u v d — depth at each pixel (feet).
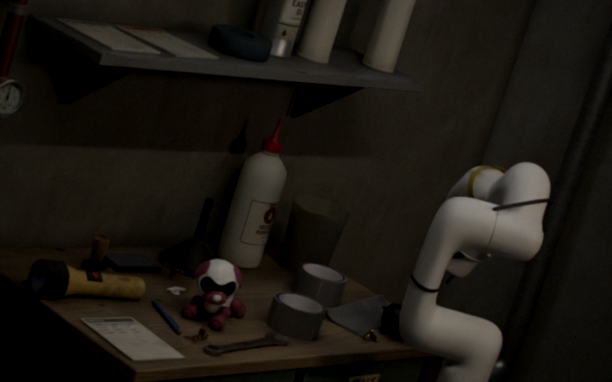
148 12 9.907
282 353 9.519
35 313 9.314
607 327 11.928
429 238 9.175
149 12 9.913
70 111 9.793
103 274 9.465
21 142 9.634
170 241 10.766
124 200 10.355
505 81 12.525
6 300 9.489
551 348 12.241
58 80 9.644
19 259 9.718
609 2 11.965
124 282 9.519
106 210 10.285
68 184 9.997
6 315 9.699
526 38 12.436
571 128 12.160
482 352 9.330
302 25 10.830
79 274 9.338
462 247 9.150
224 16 10.334
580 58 12.119
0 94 9.053
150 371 8.750
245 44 9.812
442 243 9.102
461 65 12.097
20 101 9.152
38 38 9.433
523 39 12.454
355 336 10.146
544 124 12.316
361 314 10.520
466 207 9.089
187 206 10.749
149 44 9.475
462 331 9.314
